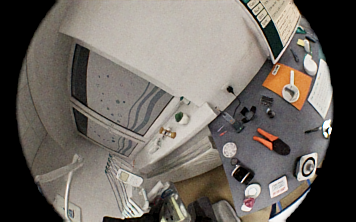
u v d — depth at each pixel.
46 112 0.292
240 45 0.373
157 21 0.310
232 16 0.270
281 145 0.189
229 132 0.512
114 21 0.268
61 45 0.236
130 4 0.225
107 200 0.656
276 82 0.305
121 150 1.362
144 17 0.289
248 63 0.434
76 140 0.990
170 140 0.723
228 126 0.540
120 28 0.302
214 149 0.651
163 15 0.293
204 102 0.587
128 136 1.080
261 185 0.175
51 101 0.364
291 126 0.173
